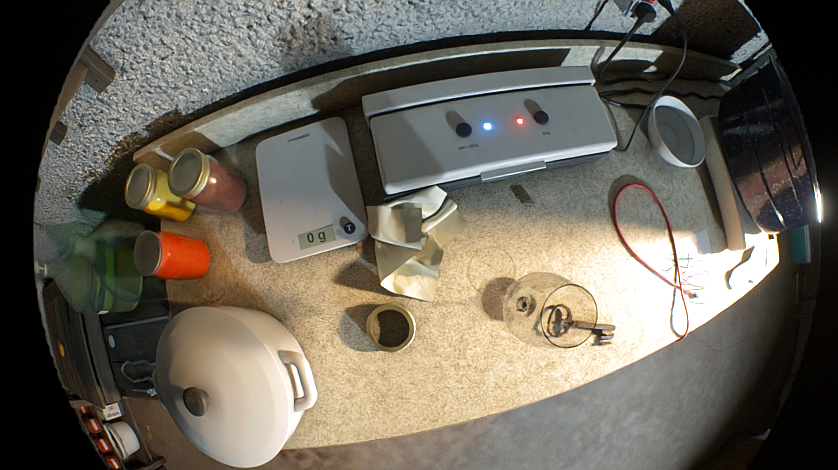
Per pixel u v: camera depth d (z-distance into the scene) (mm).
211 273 473
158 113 379
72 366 570
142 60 259
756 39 318
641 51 459
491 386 458
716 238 497
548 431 1245
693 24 393
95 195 481
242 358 335
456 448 1232
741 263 492
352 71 427
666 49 456
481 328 470
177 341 333
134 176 363
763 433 1131
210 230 482
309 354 460
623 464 1211
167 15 219
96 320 708
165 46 265
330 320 468
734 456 916
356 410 449
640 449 1222
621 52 464
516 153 414
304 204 473
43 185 250
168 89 344
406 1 348
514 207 496
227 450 315
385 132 414
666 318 475
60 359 557
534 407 1262
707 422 1229
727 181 451
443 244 485
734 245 458
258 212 488
